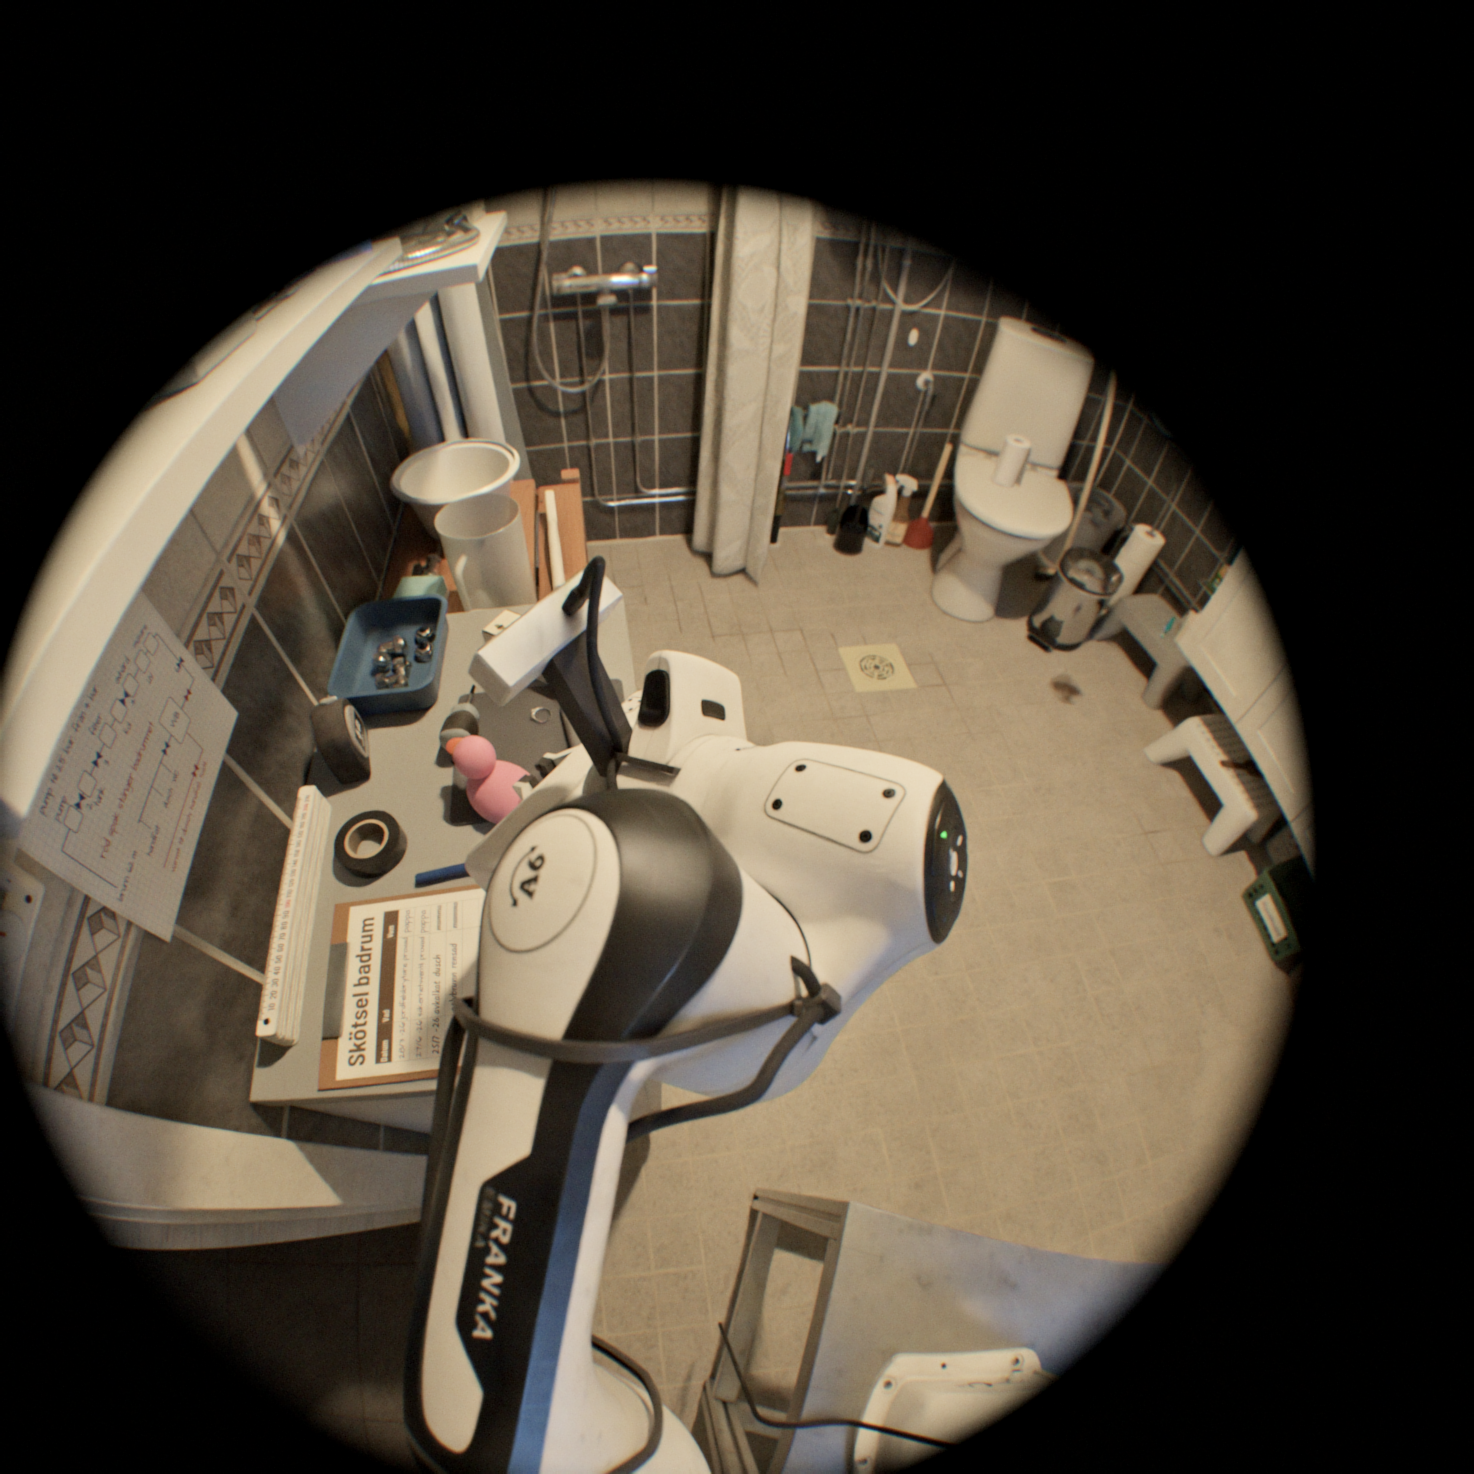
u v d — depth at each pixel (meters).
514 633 0.282
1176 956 1.312
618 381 1.679
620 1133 0.171
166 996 0.356
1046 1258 0.507
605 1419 0.158
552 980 0.170
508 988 0.180
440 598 0.650
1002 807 1.541
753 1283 0.920
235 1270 1.031
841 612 1.947
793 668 1.816
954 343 1.611
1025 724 1.688
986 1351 0.468
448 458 0.874
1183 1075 1.168
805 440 1.865
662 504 2.061
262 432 0.509
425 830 0.541
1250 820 1.326
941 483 2.061
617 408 1.751
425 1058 0.435
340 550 0.693
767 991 0.209
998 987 1.297
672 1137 1.167
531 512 0.911
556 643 0.291
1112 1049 1.212
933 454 1.958
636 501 2.006
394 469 0.910
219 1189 0.357
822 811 0.238
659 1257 1.058
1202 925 1.348
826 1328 0.492
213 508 0.437
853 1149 1.143
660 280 1.437
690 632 1.907
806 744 0.273
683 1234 1.077
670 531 2.159
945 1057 1.226
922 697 1.748
